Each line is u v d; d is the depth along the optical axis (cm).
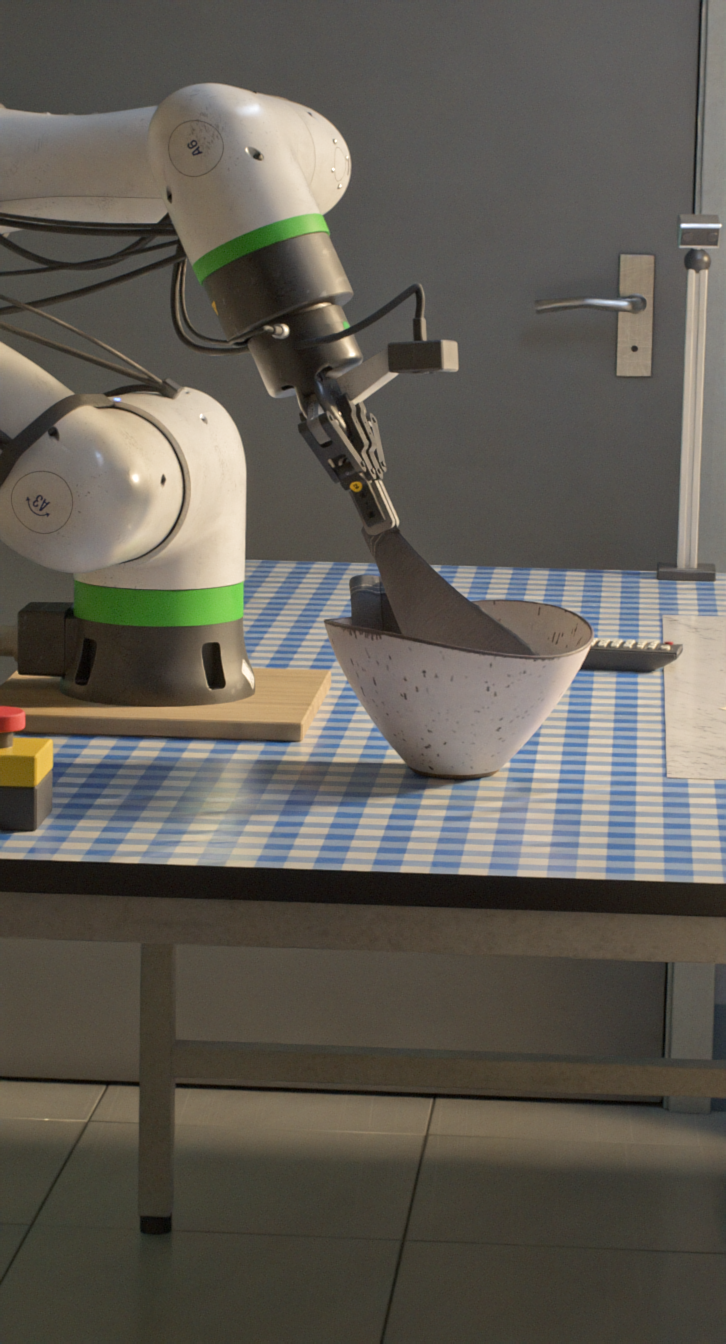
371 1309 373.0
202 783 264.6
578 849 244.3
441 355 266.5
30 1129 434.1
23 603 443.4
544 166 429.6
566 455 435.1
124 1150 426.3
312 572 377.9
